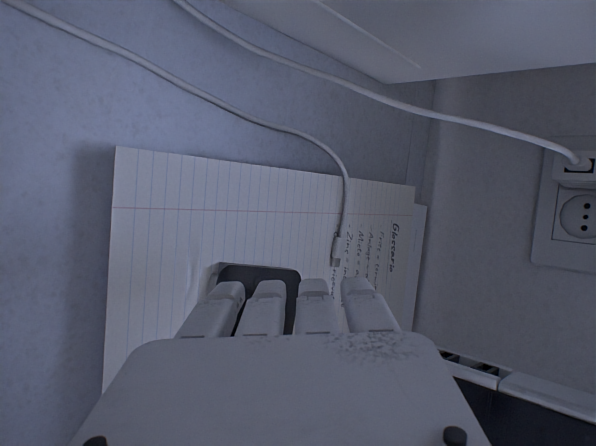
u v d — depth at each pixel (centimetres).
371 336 11.5
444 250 45.3
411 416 8.5
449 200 45.3
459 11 23.5
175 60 23.6
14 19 17.8
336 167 35.4
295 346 11.2
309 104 32.2
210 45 25.2
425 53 30.4
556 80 39.6
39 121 19.0
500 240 41.7
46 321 20.0
